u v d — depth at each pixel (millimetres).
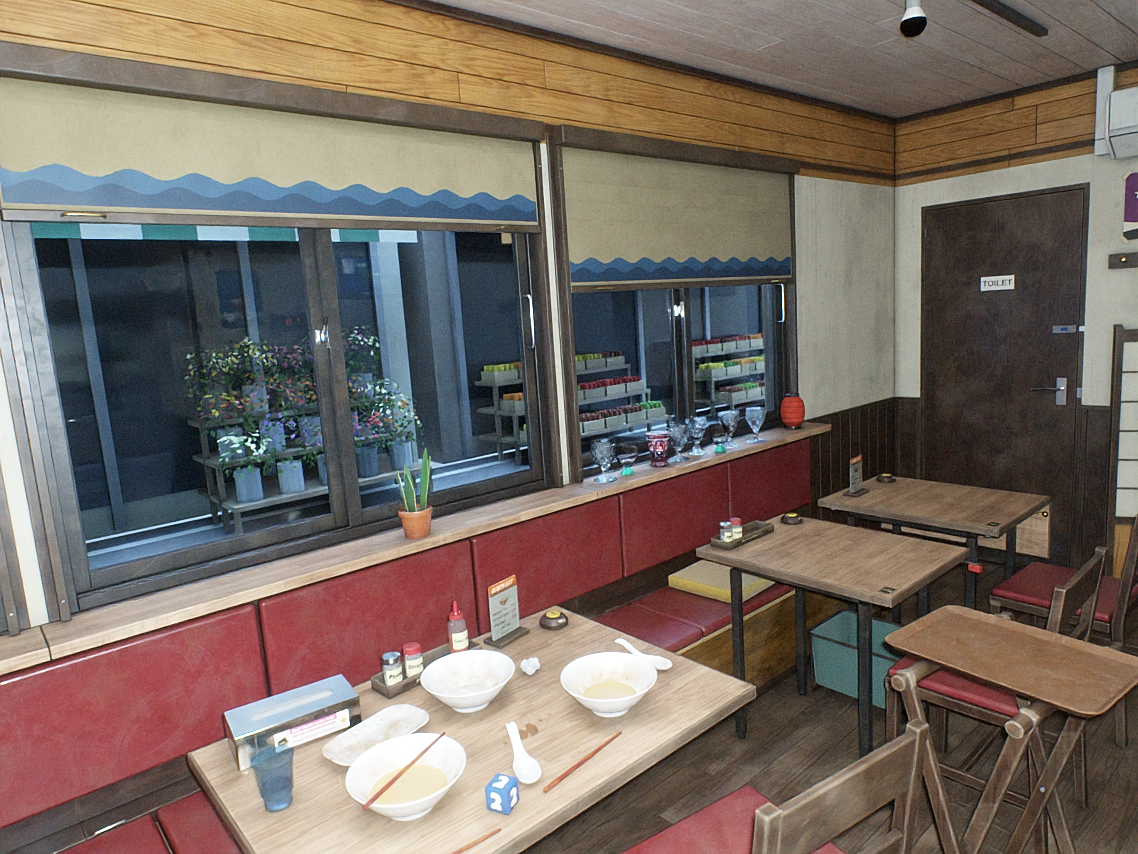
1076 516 3767
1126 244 3448
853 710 2761
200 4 1815
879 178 4079
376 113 2065
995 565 4083
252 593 1830
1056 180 3618
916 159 4098
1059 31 2851
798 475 3650
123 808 1791
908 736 1269
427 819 1271
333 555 2056
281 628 1999
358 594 2141
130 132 1717
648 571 3020
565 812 1278
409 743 1396
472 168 2333
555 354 2642
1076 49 3091
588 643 1900
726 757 2528
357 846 1217
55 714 1672
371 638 2178
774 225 3429
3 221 1611
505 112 2427
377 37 2120
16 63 1538
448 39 2277
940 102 3832
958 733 2577
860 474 3161
